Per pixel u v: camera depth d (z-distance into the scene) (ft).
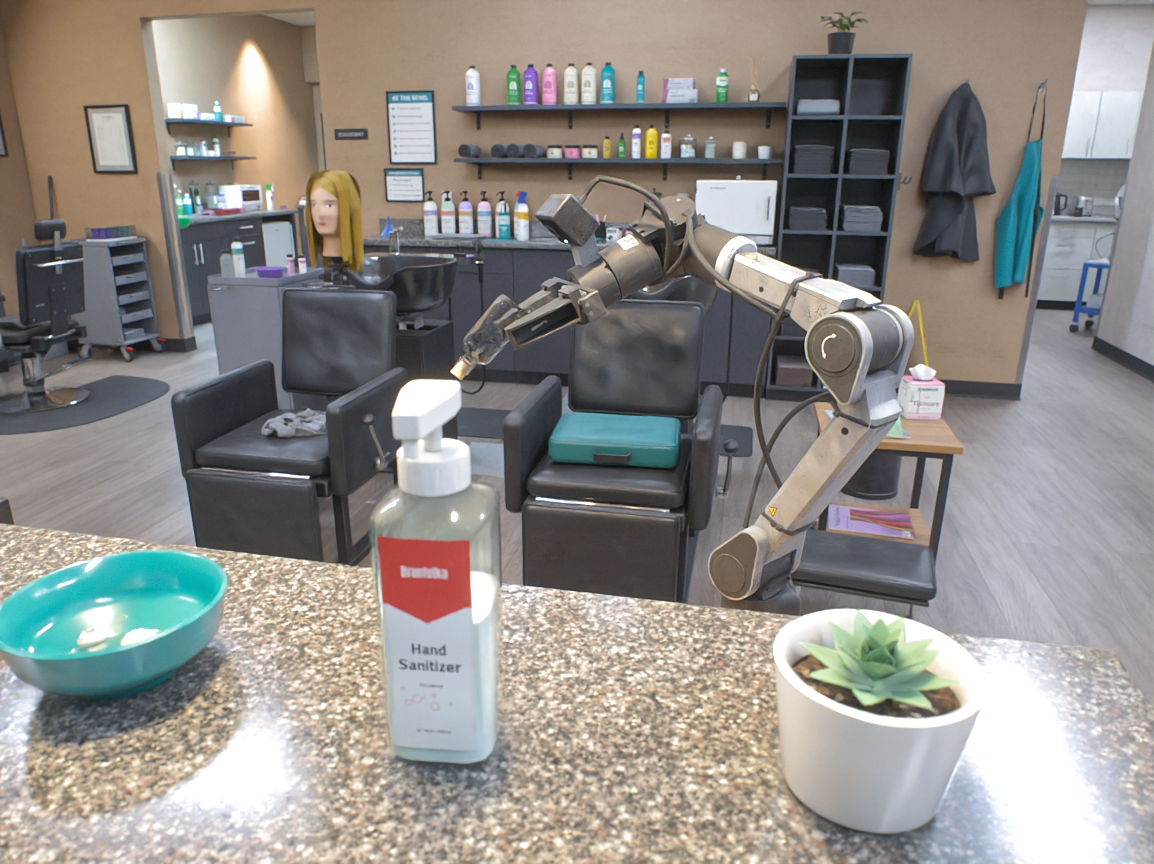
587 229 2.775
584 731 1.353
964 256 15.337
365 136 17.369
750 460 12.734
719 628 1.658
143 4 17.532
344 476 8.554
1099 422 14.715
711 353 15.864
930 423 8.863
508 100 16.056
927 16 14.415
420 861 1.094
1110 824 1.150
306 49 30.745
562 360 16.584
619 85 15.940
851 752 1.081
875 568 7.535
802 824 1.158
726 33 15.229
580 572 7.974
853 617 1.299
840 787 1.116
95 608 1.599
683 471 8.232
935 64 14.626
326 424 8.402
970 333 15.947
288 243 27.664
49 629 1.520
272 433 9.115
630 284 2.902
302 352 10.283
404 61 16.703
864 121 14.700
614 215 16.758
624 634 1.637
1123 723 1.364
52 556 1.950
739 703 1.425
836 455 2.569
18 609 1.469
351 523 10.441
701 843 1.126
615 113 16.123
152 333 19.920
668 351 9.249
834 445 2.567
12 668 1.334
